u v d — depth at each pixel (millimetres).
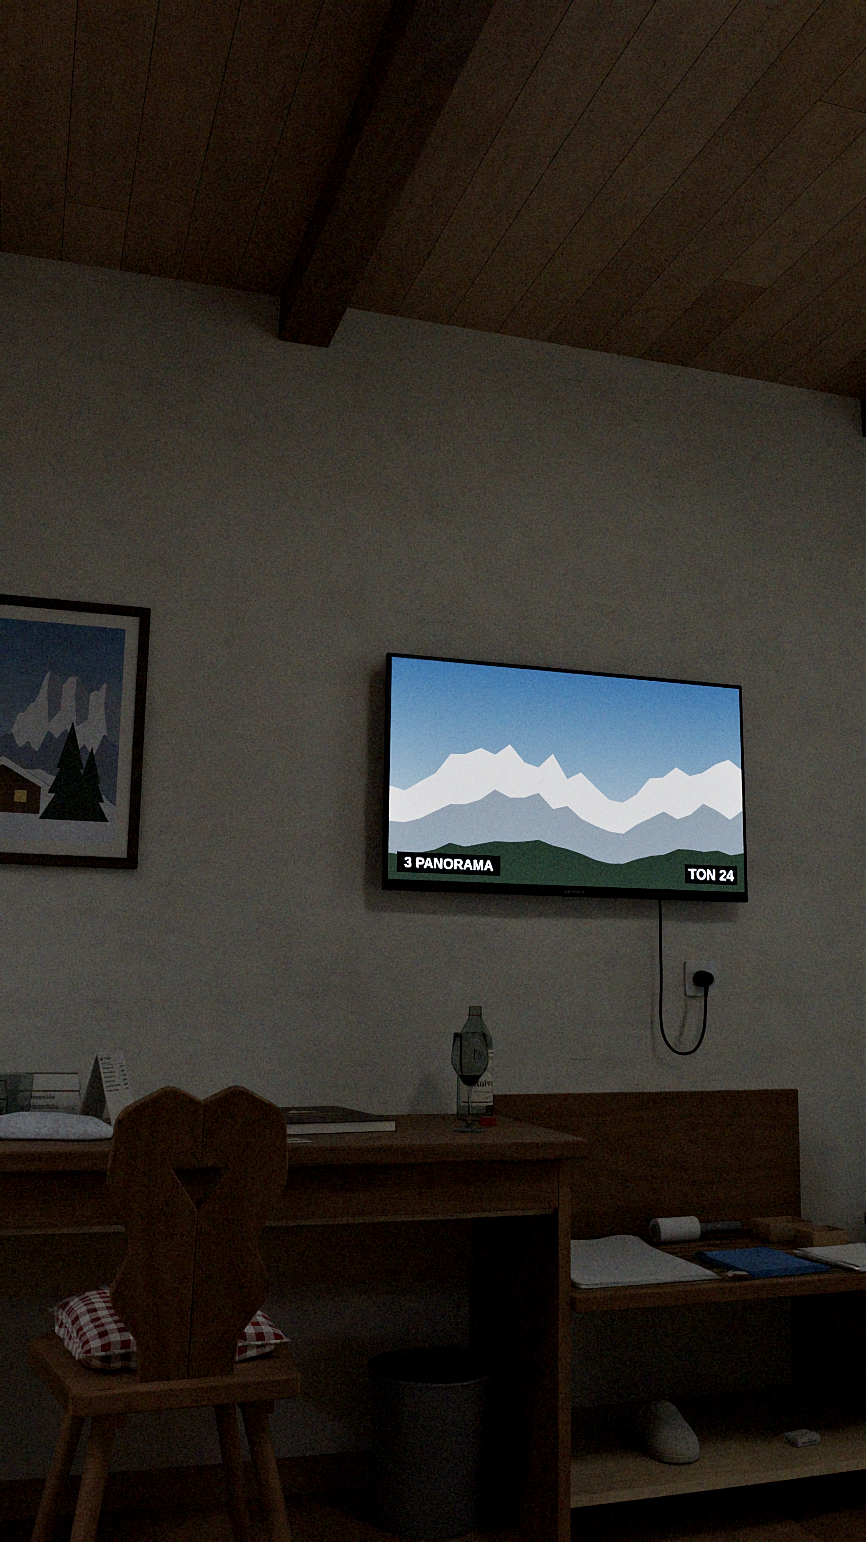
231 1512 2179
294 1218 2186
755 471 3332
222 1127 1891
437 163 2504
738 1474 2384
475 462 3087
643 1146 2914
